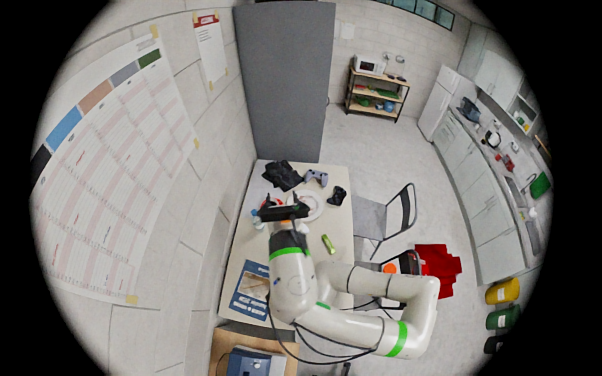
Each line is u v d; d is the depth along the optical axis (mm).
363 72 2293
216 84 642
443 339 953
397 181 2144
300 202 549
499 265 907
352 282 576
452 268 1147
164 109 389
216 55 573
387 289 484
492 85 1053
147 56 262
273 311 372
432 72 2186
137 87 271
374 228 1318
